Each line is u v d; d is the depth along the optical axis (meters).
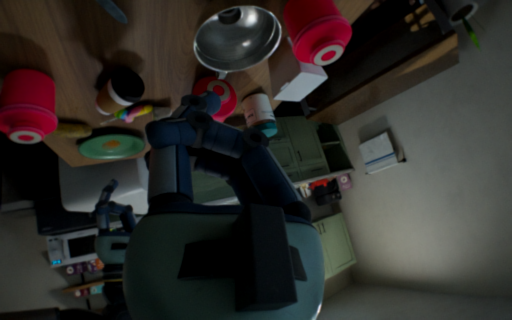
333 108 1.804
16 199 1.519
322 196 2.854
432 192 1.964
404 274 2.307
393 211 2.376
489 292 1.508
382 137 2.304
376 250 2.637
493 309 1.329
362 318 2.049
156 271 0.069
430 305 1.806
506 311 1.226
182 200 0.100
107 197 0.399
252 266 0.060
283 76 0.440
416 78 1.612
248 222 0.069
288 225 0.094
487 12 1.287
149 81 0.447
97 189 0.834
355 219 2.892
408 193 2.193
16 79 0.277
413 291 2.183
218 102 0.169
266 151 0.128
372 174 2.570
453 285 1.812
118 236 0.378
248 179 0.140
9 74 0.276
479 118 1.521
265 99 0.618
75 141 0.570
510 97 1.291
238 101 0.641
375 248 2.649
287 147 2.502
